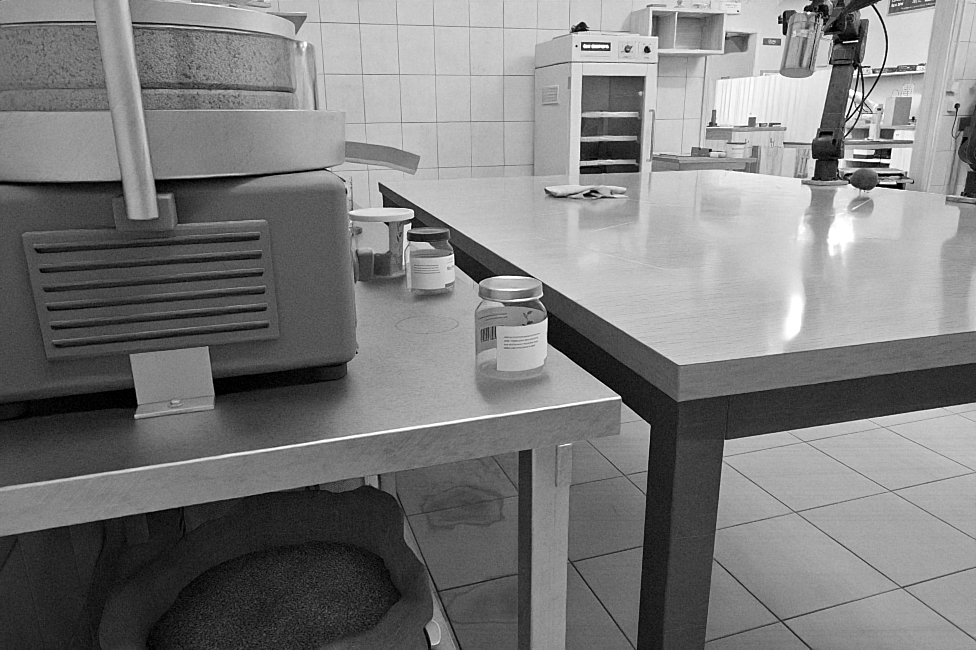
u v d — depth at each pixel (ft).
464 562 5.507
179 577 2.737
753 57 30.701
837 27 5.548
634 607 4.979
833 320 2.278
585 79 13.133
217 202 1.819
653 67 12.028
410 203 5.757
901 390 2.180
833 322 2.256
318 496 3.010
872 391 2.147
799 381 2.014
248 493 1.666
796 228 4.136
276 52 2.020
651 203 5.411
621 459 7.135
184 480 1.609
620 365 2.307
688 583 2.156
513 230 4.185
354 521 2.996
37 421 1.820
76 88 1.794
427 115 12.836
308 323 1.981
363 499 2.966
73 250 1.743
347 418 1.816
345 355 2.045
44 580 3.256
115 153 1.663
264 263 1.880
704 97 14.494
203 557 2.840
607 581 5.262
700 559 2.142
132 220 1.678
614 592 5.139
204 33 1.809
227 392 2.000
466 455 1.829
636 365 2.126
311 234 1.917
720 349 2.008
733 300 2.539
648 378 2.059
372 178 12.828
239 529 2.924
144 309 1.816
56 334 1.766
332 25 11.921
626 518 6.086
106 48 1.542
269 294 1.907
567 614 4.918
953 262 3.142
